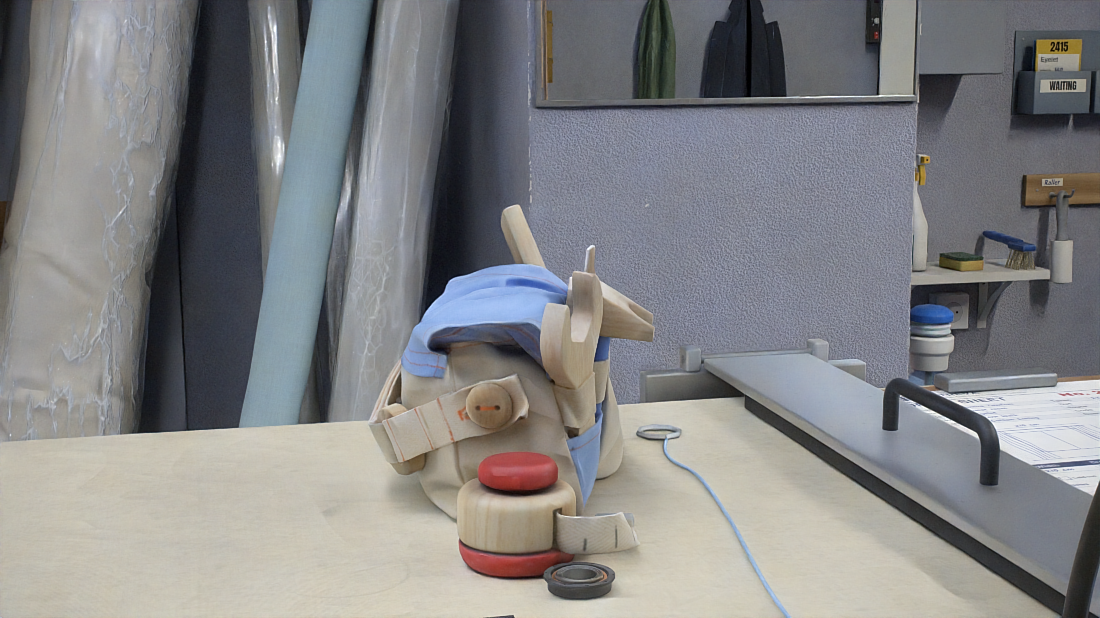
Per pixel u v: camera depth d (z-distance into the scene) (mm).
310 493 873
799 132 2570
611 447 895
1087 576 233
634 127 2501
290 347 2646
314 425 1031
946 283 3416
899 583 723
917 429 925
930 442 895
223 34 3150
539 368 798
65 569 747
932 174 3580
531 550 728
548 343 766
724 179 2553
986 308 3642
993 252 3652
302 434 1006
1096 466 904
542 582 727
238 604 698
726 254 2577
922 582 724
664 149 2519
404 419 820
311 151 2632
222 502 856
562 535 732
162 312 3220
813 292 2626
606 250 2526
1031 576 697
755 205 2574
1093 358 3767
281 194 2658
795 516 827
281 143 2970
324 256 2668
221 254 3226
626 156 2506
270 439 994
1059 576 670
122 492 876
